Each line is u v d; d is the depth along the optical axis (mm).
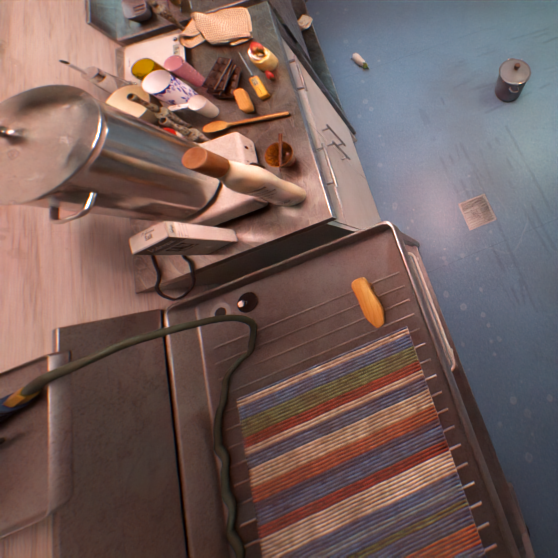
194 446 533
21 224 438
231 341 623
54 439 299
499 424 1226
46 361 334
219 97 667
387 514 525
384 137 1644
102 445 422
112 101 613
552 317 1342
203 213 520
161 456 485
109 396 451
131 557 406
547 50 1788
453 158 1593
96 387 440
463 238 1462
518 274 1403
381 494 533
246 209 552
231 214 546
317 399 581
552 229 1462
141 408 485
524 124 1642
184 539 471
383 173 1579
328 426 567
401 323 627
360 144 1636
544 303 1361
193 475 512
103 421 433
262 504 534
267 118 648
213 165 372
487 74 1749
